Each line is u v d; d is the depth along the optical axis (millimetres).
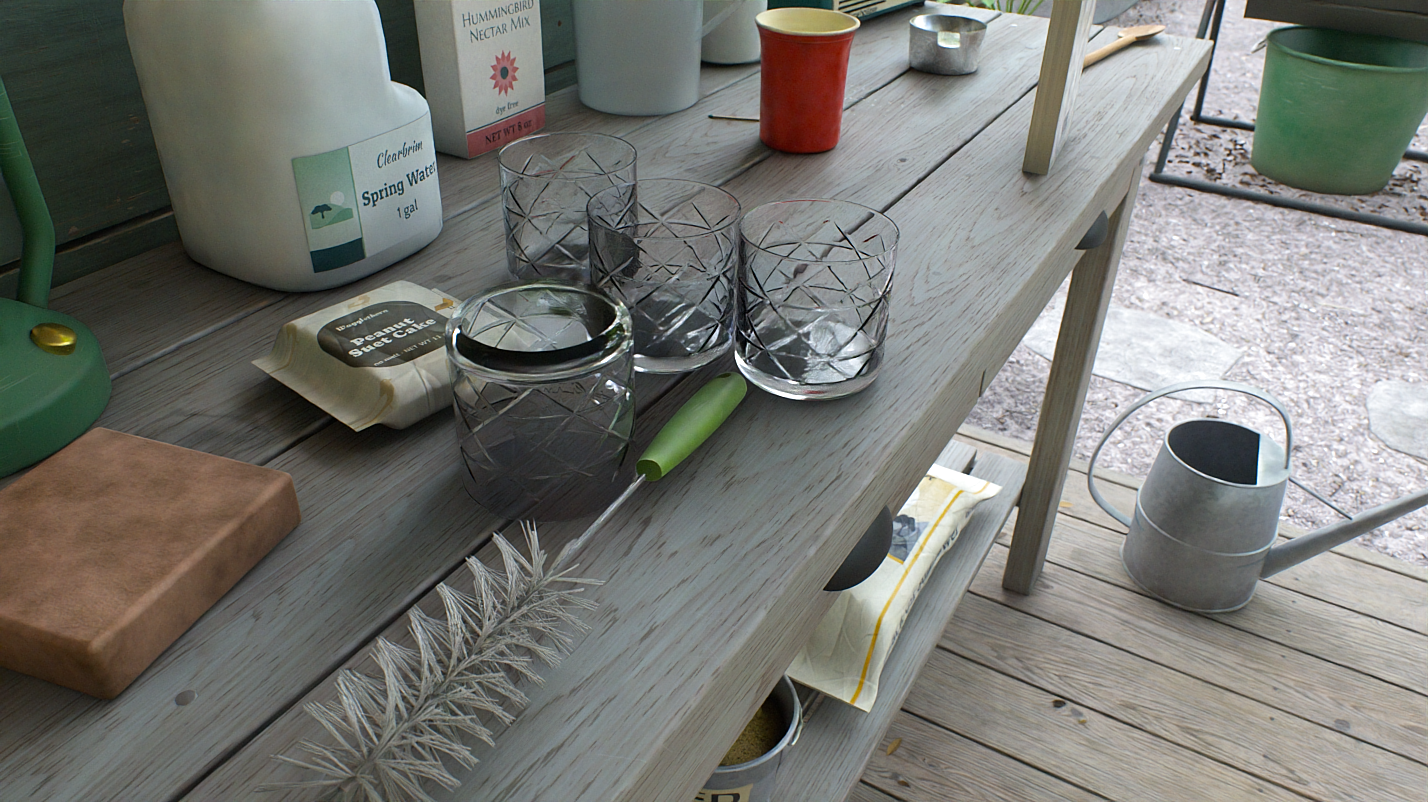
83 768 380
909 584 1321
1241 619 1684
